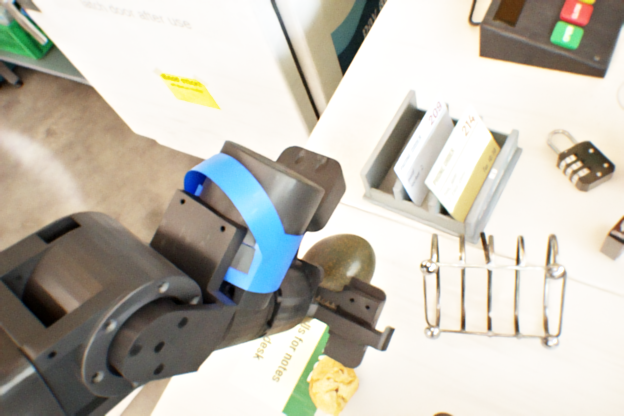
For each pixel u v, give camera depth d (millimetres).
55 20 1268
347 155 662
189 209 271
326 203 346
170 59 1167
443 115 590
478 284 544
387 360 530
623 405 462
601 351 487
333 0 1044
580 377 481
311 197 280
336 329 368
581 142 574
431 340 529
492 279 512
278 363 554
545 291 506
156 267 224
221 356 574
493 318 524
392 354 531
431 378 511
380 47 736
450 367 512
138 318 215
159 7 1005
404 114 605
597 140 589
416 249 579
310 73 1077
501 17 638
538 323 512
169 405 562
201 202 273
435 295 549
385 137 587
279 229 272
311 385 511
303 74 1088
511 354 504
